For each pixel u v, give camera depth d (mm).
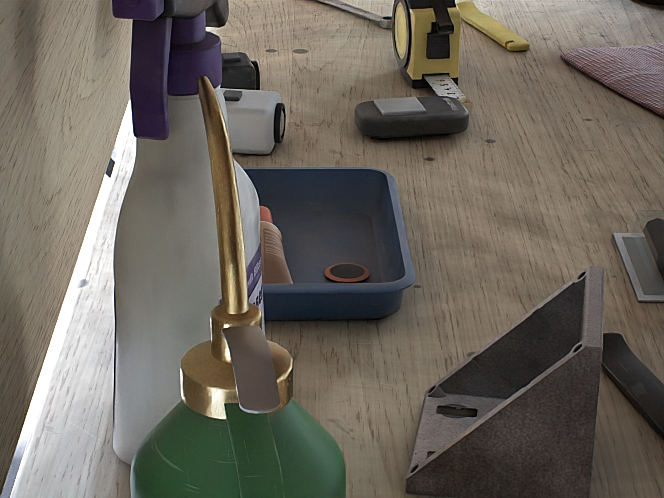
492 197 1000
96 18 872
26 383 666
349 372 792
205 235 664
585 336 660
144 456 575
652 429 745
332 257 912
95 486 695
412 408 760
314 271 895
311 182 974
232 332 542
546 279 892
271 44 1286
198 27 654
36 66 684
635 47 1277
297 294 828
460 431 725
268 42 1291
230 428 540
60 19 748
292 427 567
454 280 889
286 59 1251
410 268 843
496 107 1154
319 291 822
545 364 740
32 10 673
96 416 750
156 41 619
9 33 622
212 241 665
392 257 893
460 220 966
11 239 630
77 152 806
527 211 980
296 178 973
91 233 3178
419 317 847
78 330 829
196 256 663
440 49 1174
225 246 558
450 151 1072
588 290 699
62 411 753
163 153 662
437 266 906
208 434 559
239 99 1063
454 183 1020
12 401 635
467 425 730
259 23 1340
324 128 1110
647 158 1065
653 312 856
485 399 751
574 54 1252
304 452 566
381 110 1085
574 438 669
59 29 745
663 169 1047
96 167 877
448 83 1175
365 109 1092
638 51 1264
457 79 1193
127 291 673
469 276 894
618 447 730
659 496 694
